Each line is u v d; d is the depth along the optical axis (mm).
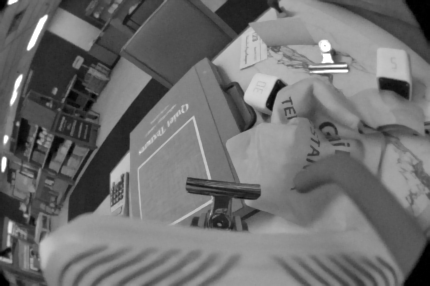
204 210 363
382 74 207
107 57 5260
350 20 327
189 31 887
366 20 298
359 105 268
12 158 3849
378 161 223
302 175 60
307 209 269
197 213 371
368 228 203
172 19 836
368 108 245
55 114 3448
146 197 497
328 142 258
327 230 241
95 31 6387
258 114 425
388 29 248
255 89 367
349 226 221
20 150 3458
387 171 217
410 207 173
